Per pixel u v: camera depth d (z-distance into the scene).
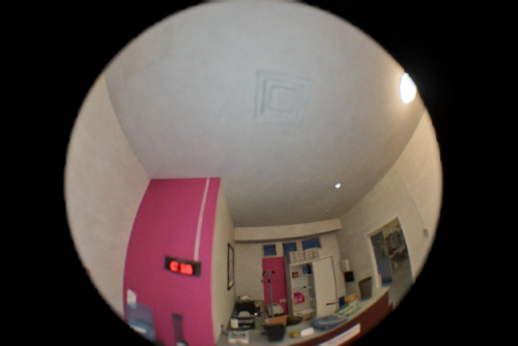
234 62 0.591
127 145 0.944
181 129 1.001
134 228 1.010
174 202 1.314
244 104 0.885
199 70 0.601
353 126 0.979
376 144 1.116
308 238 3.403
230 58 0.560
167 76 0.565
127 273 0.634
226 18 0.265
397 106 0.570
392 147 1.094
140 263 0.775
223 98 0.827
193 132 1.049
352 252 2.454
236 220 2.785
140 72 0.427
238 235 3.028
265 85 0.755
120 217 0.836
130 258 0.766
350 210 2.864
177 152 1.213
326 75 0.622
